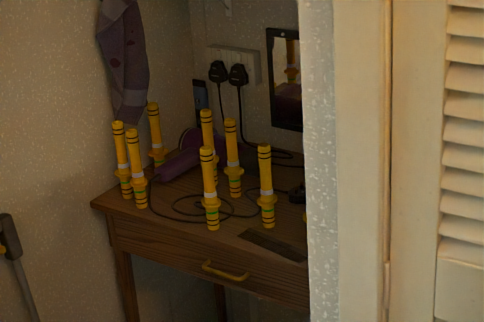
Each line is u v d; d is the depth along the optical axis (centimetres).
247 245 160.2
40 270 174.7
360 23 86.0
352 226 97.8
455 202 91.1
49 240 175.3
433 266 95.4
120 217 177.6
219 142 188.1
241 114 198.6
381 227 95.8
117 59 172.8
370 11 84.8
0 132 158.0
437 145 88.6
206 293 233.1
